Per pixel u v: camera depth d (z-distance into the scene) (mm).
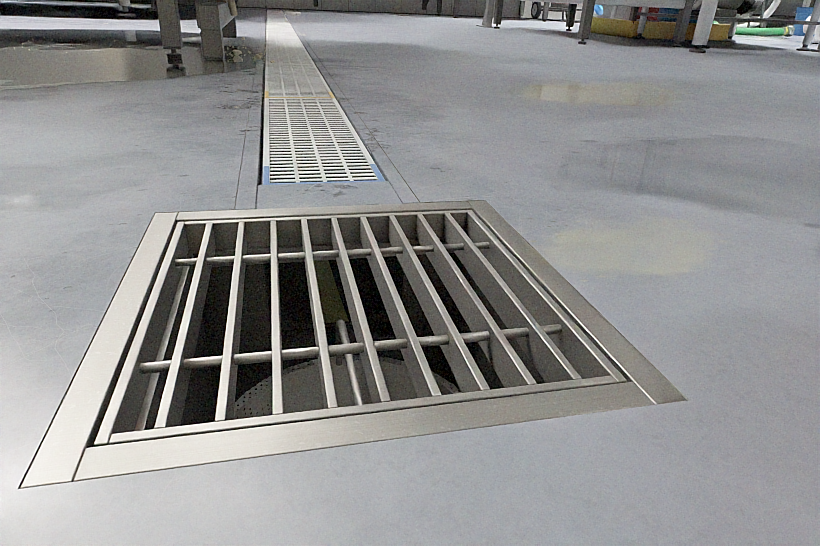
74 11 3206
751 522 213
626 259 426
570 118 926
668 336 330
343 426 250
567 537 203
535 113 954
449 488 221
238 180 562
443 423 255
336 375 529
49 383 268
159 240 422
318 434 245
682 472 234
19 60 1275
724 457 243
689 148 767
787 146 805
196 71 1236
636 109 1032
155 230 438
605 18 3353
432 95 1078
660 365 303
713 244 460
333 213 489
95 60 1330
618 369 303
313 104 959
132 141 677
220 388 272
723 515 215
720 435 255
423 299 386
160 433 243
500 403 269
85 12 3161
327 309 583
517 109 981
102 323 317
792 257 443
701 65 1859
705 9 2309
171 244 418
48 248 401
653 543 203
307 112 896
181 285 413
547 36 2955
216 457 231
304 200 517
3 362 281
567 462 236
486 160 667
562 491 222
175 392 272
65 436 238
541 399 273
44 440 235
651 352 314
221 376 280
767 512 217
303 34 2356
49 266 376
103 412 257
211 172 579
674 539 205
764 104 1152
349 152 688
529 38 2744
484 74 1402
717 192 590
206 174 572
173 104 892
